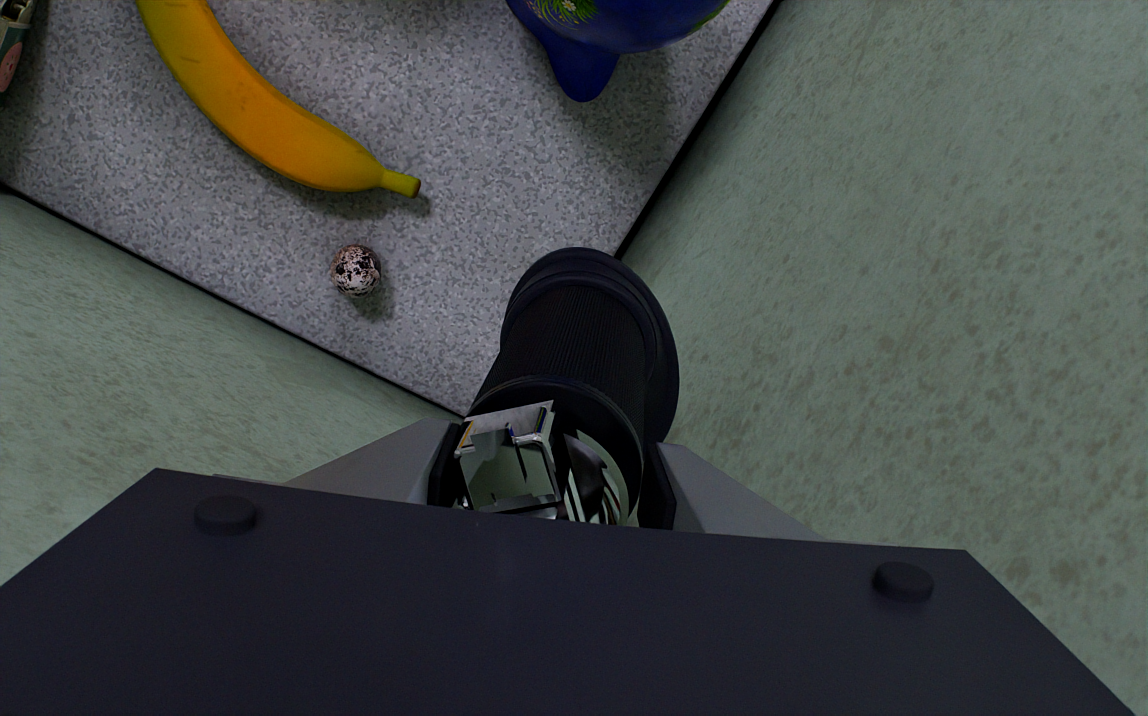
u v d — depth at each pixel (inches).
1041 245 8.45
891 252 10.67
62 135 14.00
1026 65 9.72
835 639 2.60
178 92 14.30
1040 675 2.40
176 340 13.32
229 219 15.36
